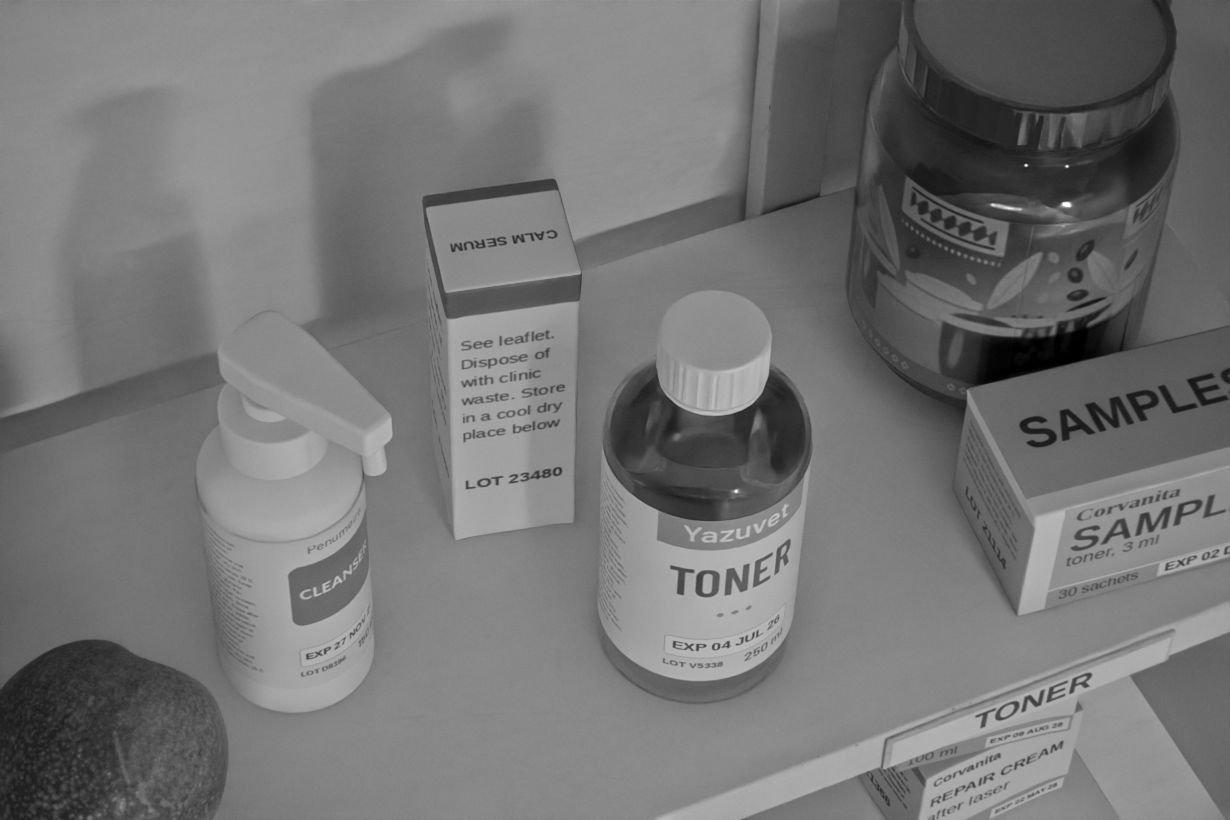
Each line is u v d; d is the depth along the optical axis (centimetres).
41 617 91.2
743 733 89.1
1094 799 123.7
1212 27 104.5
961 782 118.9
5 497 94.3
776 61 98.4
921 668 90.9
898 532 94.3
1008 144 88.2
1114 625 92.1
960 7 90.4
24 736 80.2
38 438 98.3
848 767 89.6
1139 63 89.0
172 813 80.5
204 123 91.3
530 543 93.7
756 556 84.7
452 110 95.6
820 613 92.1
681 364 80.6
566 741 88.8
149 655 90.4
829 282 101.4
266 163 93.7
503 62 95.0
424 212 87.3
